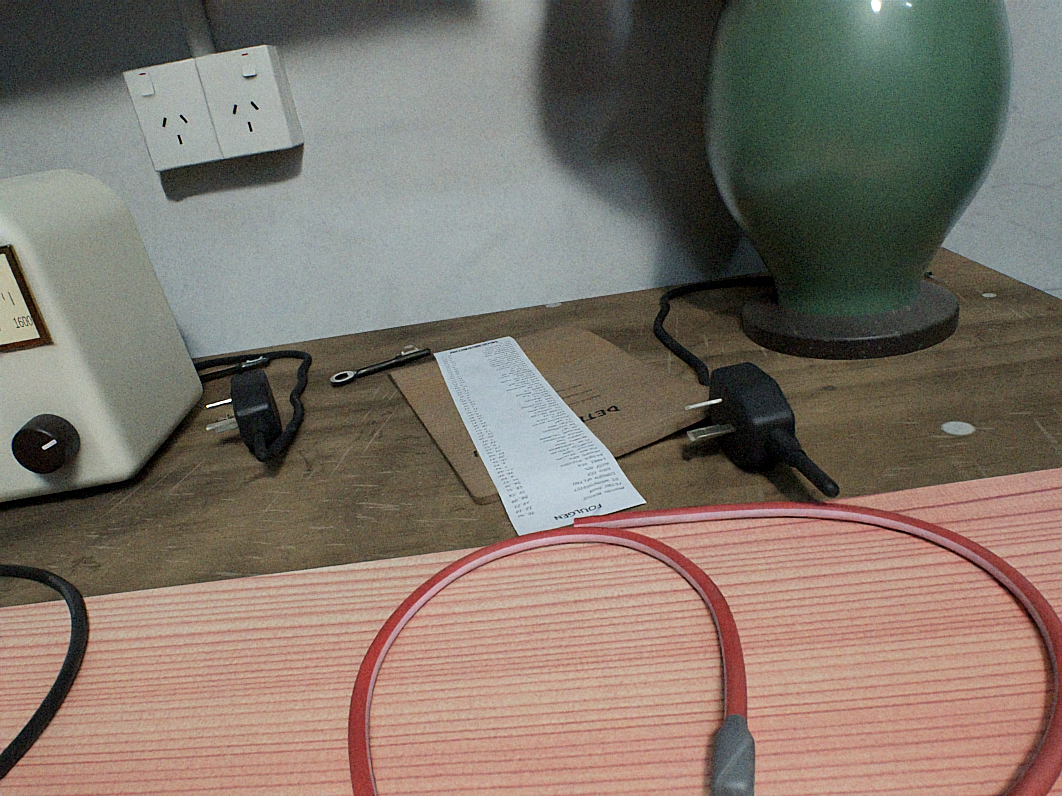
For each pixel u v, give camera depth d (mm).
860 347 448
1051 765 188
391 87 606
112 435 421
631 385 456
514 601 292
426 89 607
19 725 269
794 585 275
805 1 378
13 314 383
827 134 388
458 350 573
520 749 227
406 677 263
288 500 400
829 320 464
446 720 242
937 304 466
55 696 273
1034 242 658
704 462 370
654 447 392
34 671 296
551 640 269
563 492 359
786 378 443
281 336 692
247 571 344
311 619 301
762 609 266
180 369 514
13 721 271
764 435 334
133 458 433
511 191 640
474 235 655
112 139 621
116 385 430
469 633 279
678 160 630
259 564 348
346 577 324
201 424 522
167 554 368
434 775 223
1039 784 184
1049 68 600
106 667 292
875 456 350
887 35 365
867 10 366
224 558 357
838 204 407
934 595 259
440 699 251
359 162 630
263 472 437
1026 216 649
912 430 366
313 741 242
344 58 597
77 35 588
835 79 376
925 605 255
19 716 273
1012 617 244
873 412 389
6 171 630
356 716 241
